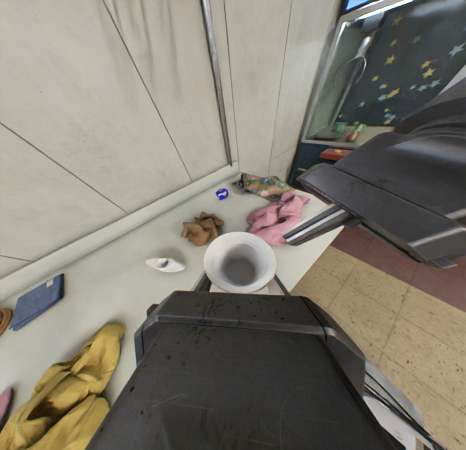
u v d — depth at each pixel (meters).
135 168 0.555
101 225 0.605
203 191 0.851
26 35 0.281
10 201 0.399
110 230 0.624
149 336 0.069
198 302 0.079
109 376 0.314
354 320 0.872
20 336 0.419
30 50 0.292
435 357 0.720
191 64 0.472
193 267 0.490
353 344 0.060
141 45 0.381
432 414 0.612
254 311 0.071
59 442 0.242
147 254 0.566
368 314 0.881
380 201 0.087
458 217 0.069
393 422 0.255
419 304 0.875
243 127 0.779
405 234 0.076
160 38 0.395
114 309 0.430
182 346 0.055
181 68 0.462
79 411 0.261
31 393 0.324
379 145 0.097
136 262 0.547
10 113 0.320
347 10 0.678
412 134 0.088
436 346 0.745
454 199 0.070
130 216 0.645
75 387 0.281
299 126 1.148
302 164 1.405
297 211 0.548
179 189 0.738
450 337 0.759
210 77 0.531
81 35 0.318
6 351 0.396
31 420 0.236
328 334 0.059
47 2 0.275
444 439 0.570
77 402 0.277
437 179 0.075
